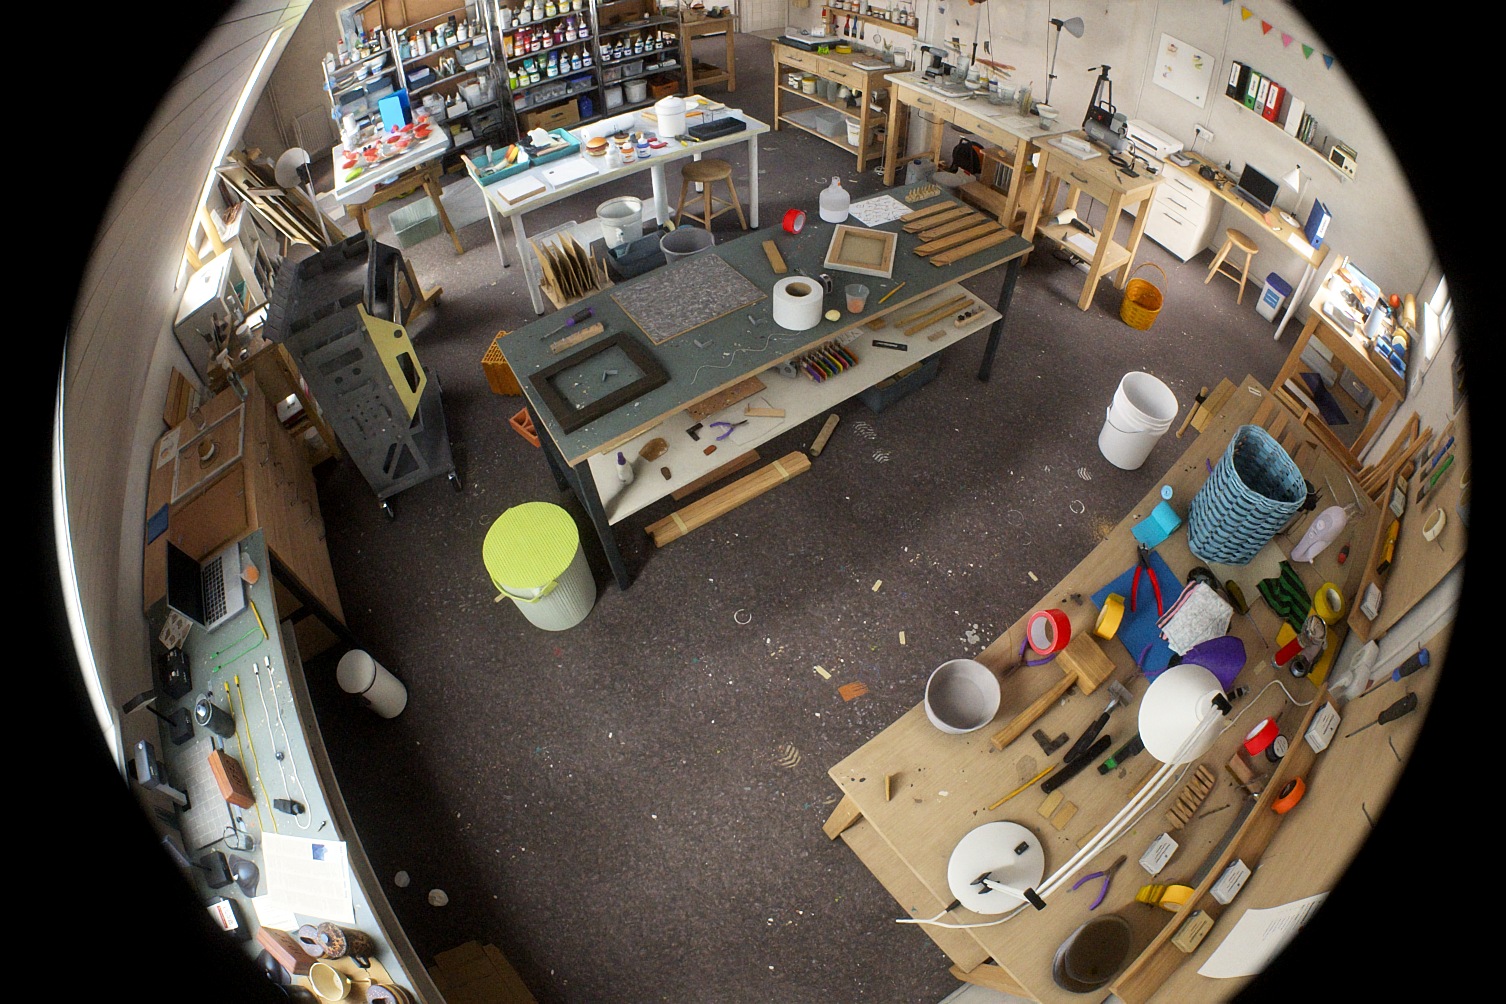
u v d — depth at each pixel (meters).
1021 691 1.202
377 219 4.408
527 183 2.906
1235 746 1.055
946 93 3.402
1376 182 2.362
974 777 1.096
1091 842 0.630
